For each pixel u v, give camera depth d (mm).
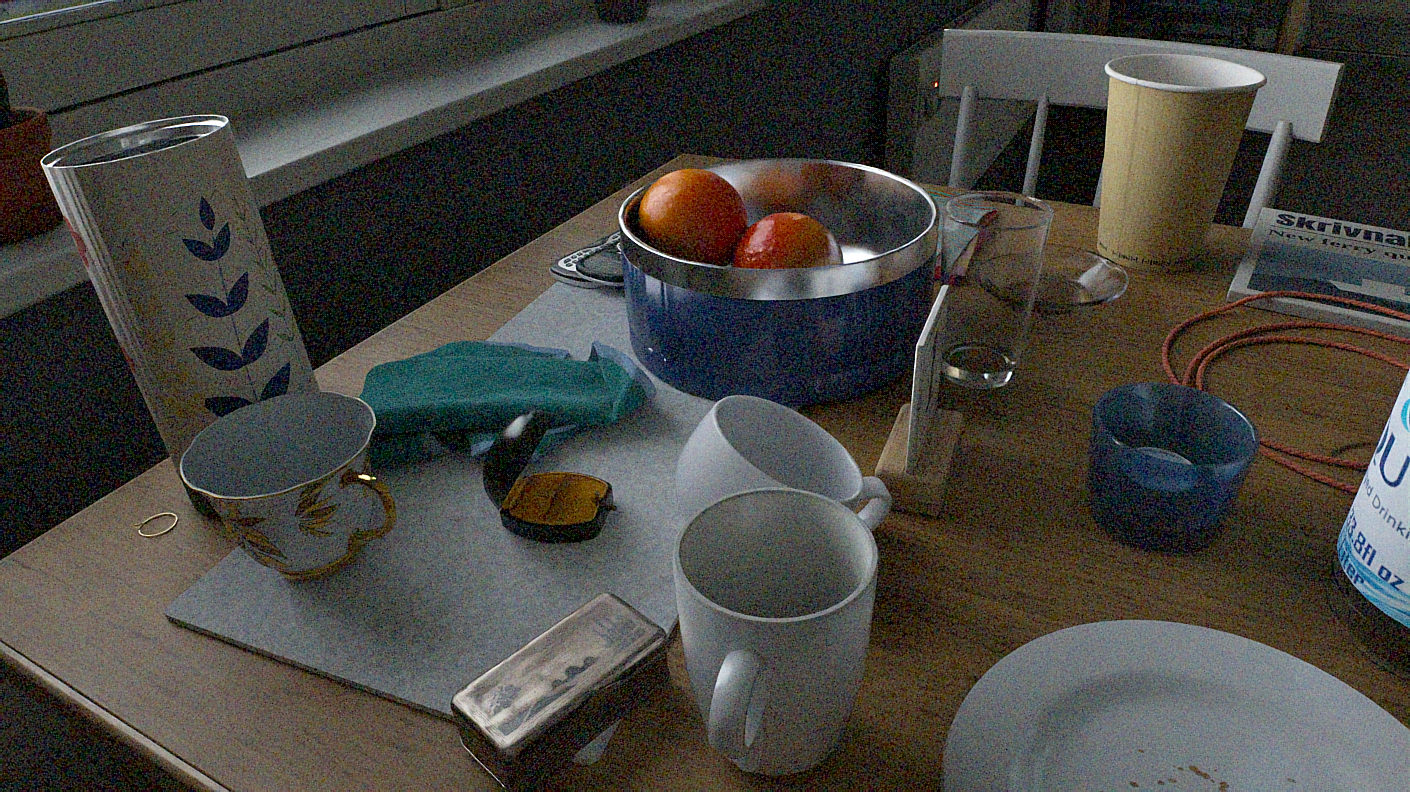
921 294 580
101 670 413
